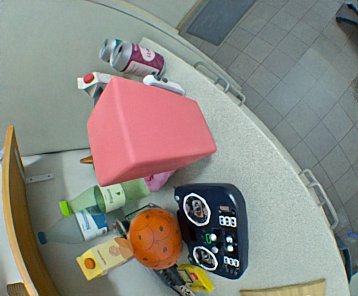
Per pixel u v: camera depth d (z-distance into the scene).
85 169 0.536
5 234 0.177
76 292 0.236
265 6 0.660
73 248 0.328
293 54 0.687
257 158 0.206
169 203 0.341
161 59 0.269
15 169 0.230
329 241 0.131
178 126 0.137
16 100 0.215
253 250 0.221
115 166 0.102
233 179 0.235
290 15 0.568
